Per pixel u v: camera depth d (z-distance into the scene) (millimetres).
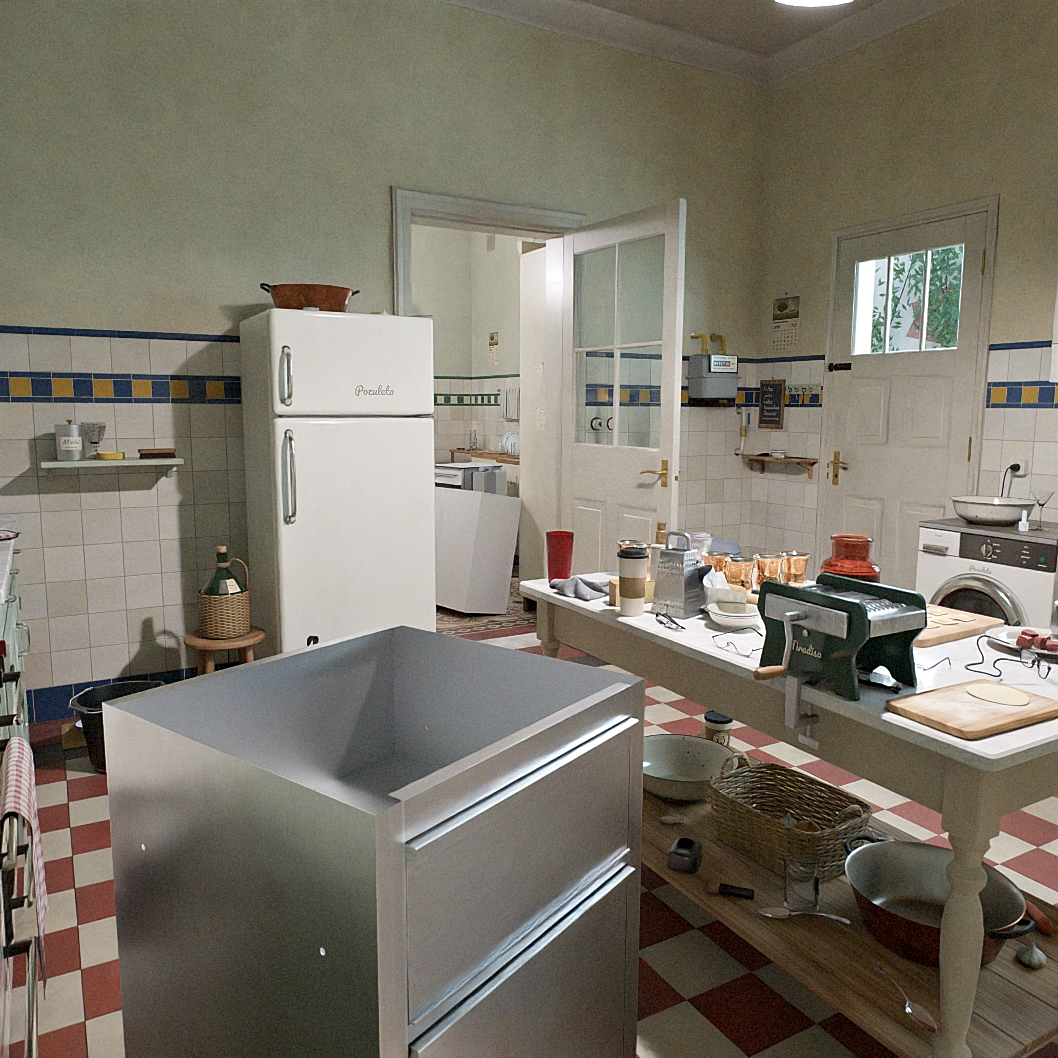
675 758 2719
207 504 3870
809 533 5133
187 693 1391
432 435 3656
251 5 3720
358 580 3565
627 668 2231
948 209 4226
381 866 947
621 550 2157
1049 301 3846
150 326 3673
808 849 2040
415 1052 1006
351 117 3990
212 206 3738
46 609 3598
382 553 3604
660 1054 1792
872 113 4581
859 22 4544
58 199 3451
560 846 1242
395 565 3640
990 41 4004
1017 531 3498
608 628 2296
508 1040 1177
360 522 3539
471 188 4328
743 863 2167
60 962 2077
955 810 1408
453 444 8969
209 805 1131
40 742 3425
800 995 1975
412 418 3612
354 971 982
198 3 3617
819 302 4967
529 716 1564
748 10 4462
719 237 5158
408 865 982
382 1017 969
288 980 1064
